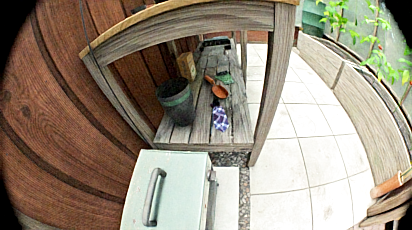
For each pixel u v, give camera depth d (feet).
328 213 1.390
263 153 2.536
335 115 2.730
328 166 1.978
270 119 1.261
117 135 1.451
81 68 0.810
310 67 4.574
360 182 1.402
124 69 1.510
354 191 1.370
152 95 2.316
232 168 1.838
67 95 0.711
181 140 1.870
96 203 0.920
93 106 1.056
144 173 0.934
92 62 0.788
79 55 0.676
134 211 0.733
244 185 2.213
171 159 0.988
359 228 0.744
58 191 0.487
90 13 0.634
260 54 5.701
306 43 4.377
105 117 1.247
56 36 0.349
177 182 0.861
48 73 0.414
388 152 0.834
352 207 1.192
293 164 2.244
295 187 1.950
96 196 0.956
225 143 1.740
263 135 1.503
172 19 0.604
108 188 1.167
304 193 1.823
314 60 4.161
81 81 0.847
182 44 3.743
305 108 3.090
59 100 0.604
